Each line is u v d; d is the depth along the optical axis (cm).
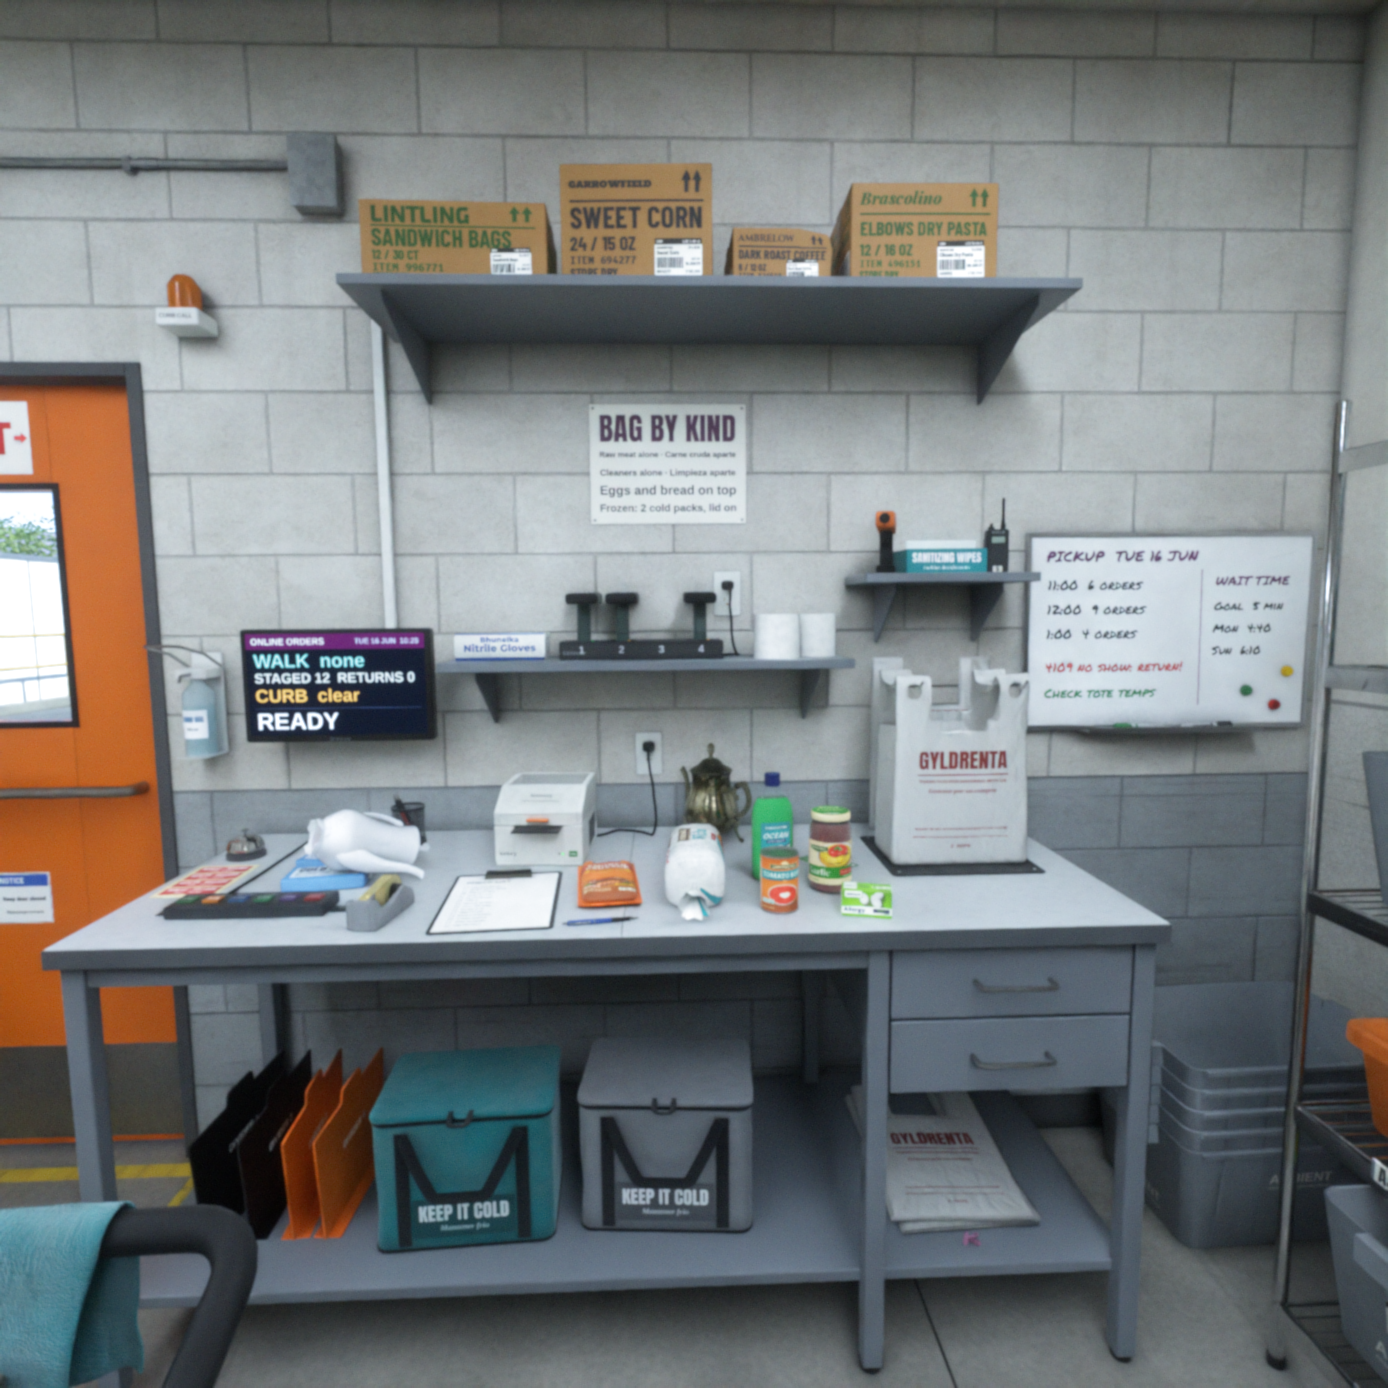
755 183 196.4
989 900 155.5
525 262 167.6
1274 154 200.4
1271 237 202.4
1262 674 212.2
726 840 198.0
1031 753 213.5
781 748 210.8
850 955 144.9
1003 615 209.5
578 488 202.1
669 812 211.3
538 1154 159.2
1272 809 217.6
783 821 166.5
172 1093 219.5
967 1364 154.3
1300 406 206.9
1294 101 199.3
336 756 206.5
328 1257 157.3
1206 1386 149.5
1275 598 210.2
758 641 187.5
